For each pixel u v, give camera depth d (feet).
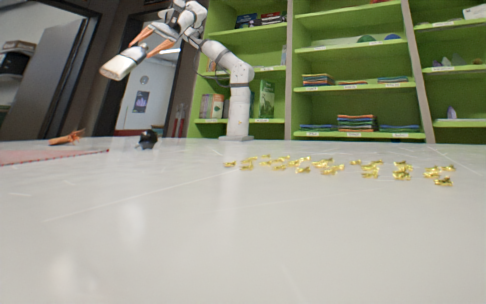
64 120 9.608
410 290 0.417
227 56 4.456
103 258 0.514
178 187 1.073
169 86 32.573
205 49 4.496
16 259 0.510
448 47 6.409
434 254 0.531
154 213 0.767
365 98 6.632
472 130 5.611
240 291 0.414
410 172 1.397
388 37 6.269
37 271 0.469
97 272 0.466
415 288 0.422
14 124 10.537
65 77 10.427
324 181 1.182
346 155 2.110
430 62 6.421
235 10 9.263
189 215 0.750
